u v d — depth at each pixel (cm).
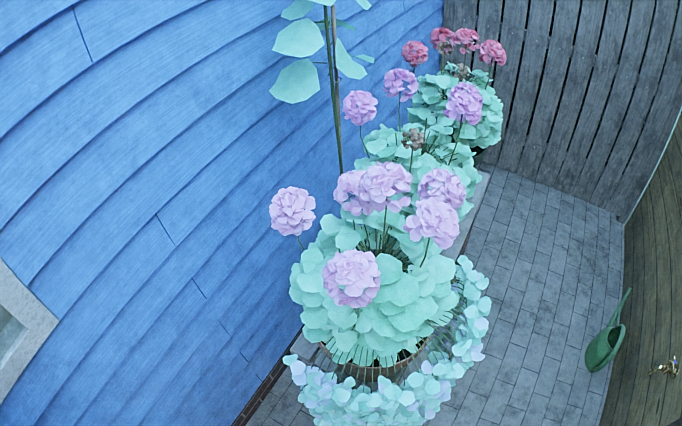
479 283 71.1
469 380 159.4
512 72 194.3
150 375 86.8
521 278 193.6
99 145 56.4
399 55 158.9
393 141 83.2
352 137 148.1
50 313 53.5
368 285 48.2
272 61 88.5
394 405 61.8
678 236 122.7
